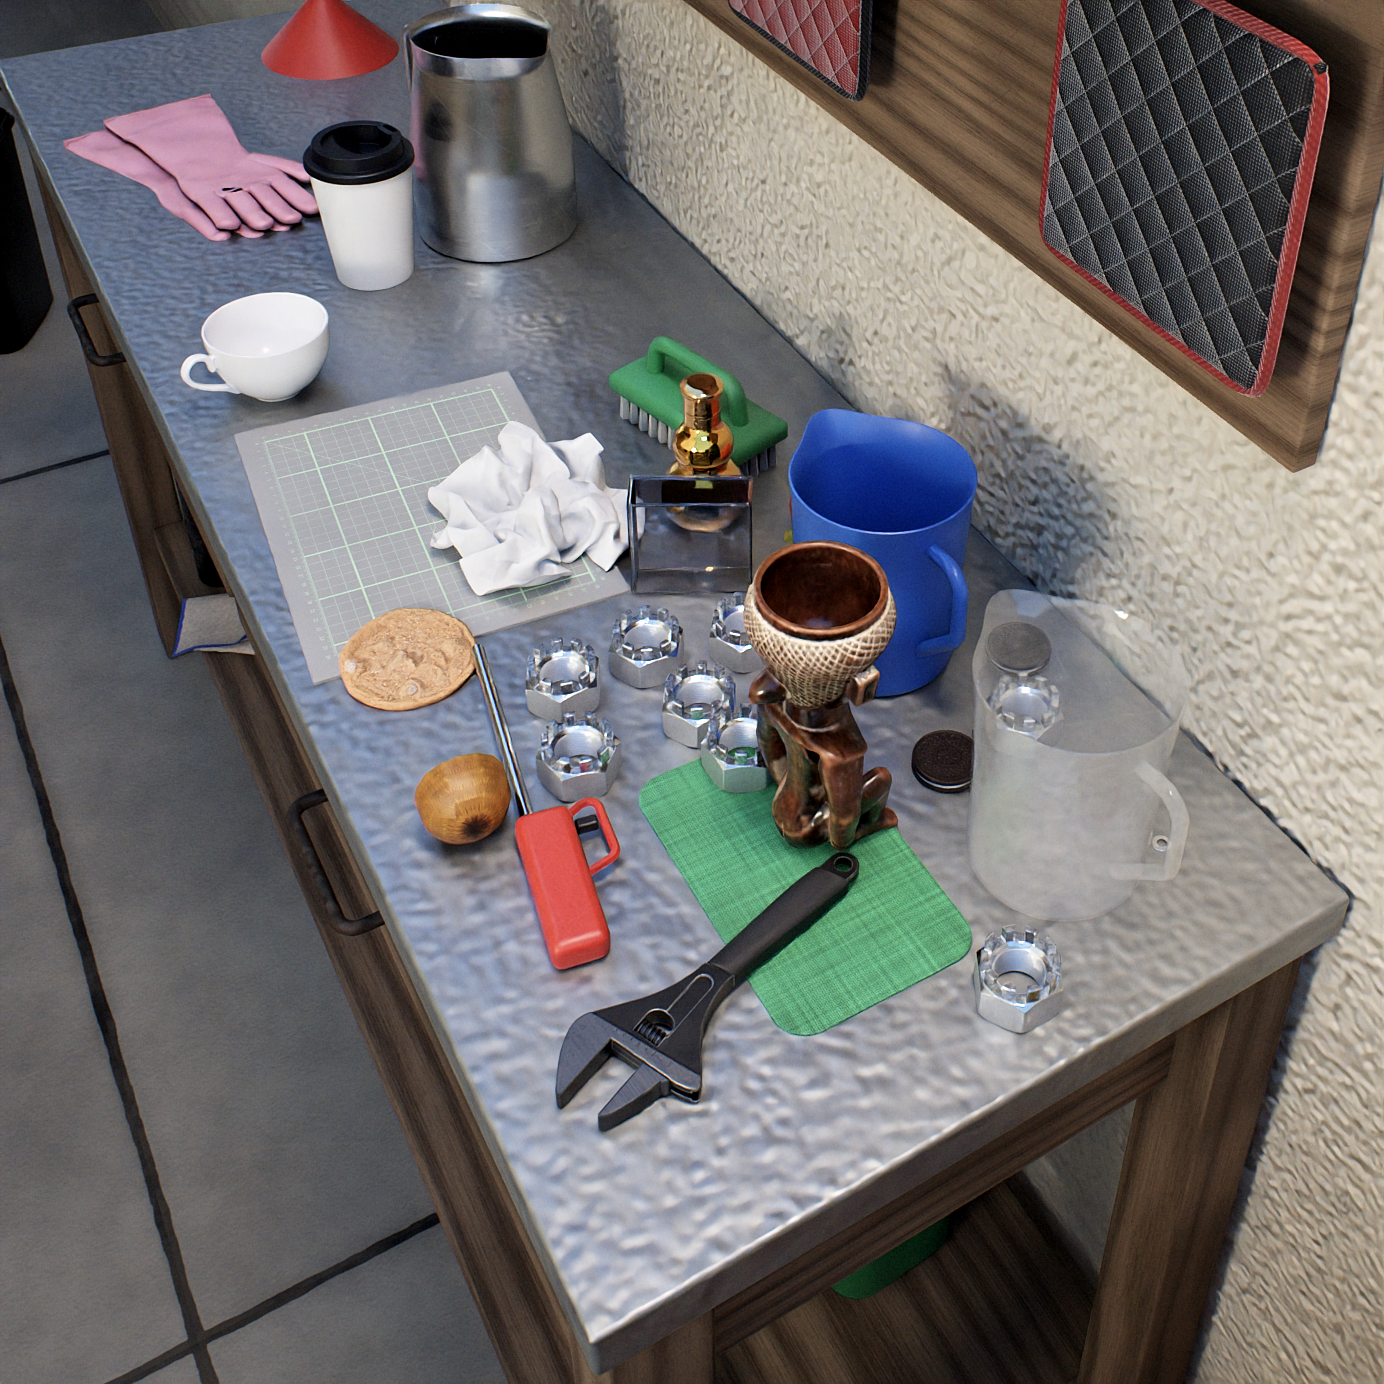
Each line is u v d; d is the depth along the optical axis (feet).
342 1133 5.792
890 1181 2.863
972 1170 3.373
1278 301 2.796
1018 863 3.196
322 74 6.160
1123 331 3.398
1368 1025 3.455
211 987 6.231
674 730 3.587
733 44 4.716
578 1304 2.632
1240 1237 4.129
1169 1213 3.842
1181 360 3.263
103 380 6.755
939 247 4.064
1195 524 3.492
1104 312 3.436
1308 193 2.683
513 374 4.687
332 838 5.910
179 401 4.506
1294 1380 4.095
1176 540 3.564
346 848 4.024
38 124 5.759
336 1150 5.740
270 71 6.191
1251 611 3.411
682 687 3.640
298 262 5.113
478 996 3.070
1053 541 3.986
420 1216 5.569
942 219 4.017
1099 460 3.729
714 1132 2.877
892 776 3.552
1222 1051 3.472
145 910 6.492
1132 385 3.547
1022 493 4.047
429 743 3.562
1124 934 3.254
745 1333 3.181
